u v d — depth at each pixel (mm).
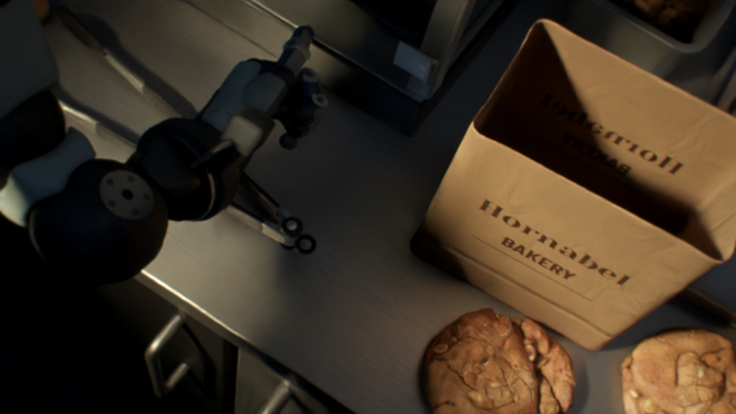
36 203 469
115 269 475
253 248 666
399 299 665
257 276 657
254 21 718
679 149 590
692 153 587
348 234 682
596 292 594
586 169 658
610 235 531
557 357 645
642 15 792
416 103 685
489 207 574
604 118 602
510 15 796
